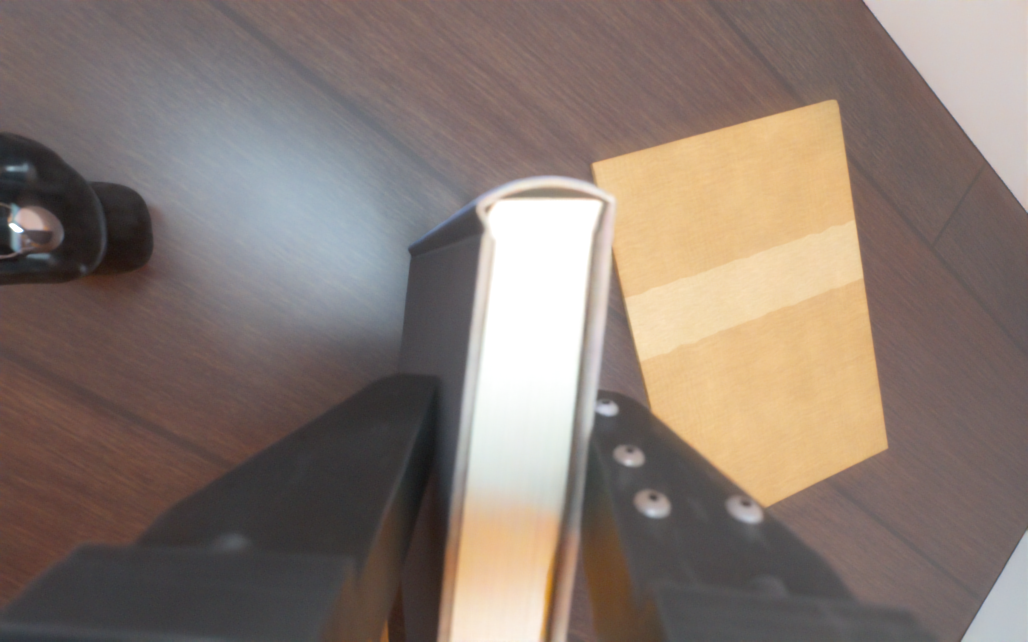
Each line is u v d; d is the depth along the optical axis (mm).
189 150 270
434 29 297
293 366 297
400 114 297
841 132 380
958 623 491
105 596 55
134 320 272
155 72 262
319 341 299
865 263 407
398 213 303
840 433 415
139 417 278
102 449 275
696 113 350
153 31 260
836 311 399
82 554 61
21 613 52
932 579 474
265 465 90
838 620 61
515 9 308
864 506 438
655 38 335
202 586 57
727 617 60
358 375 308
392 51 292
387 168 299
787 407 397
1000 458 480
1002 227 445
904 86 397
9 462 264
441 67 300
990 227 441
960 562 482
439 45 299
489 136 313
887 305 419
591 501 105
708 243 360
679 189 349
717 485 97
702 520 86
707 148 351
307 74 281
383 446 99
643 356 356
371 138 294
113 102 258
